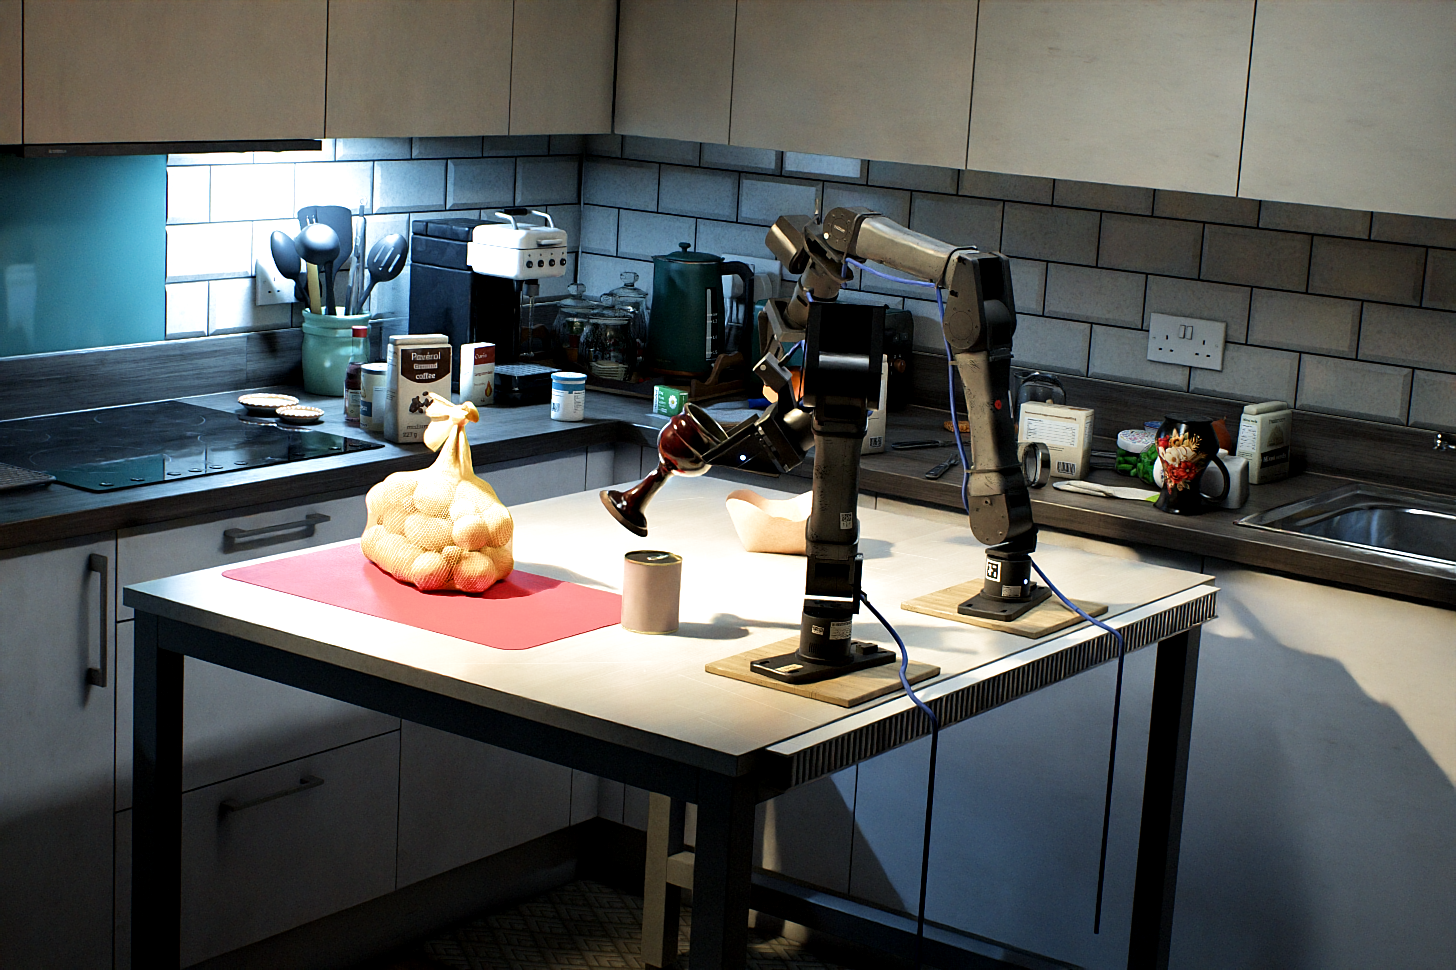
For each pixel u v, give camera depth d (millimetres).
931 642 3096
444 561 3173
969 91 4125
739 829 2635
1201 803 3794
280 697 3825
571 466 4318
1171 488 3828
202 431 4022
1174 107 3905
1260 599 3692
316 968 4089
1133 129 3953
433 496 3218
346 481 3834
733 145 4430
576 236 5154
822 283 3392
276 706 3822
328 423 4180
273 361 4496
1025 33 4048
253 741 3793
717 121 4445
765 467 3037
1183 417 3822
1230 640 3730
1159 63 3911
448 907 4342
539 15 4375
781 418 3044
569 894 4544
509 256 4422
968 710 2933
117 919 3625
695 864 2655
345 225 4506
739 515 3523
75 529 3413
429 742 4129
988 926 4058
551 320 5117
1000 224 4563
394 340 4012
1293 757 3692
